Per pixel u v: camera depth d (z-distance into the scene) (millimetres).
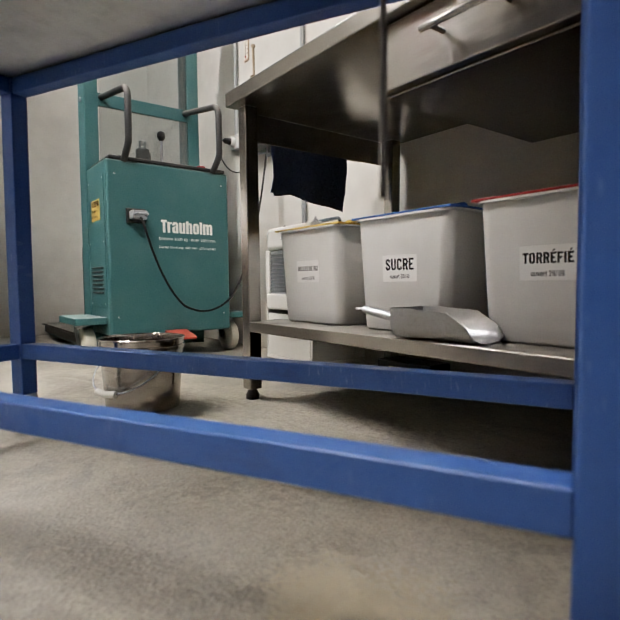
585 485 324
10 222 1144
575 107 1066
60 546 666
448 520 731
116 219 2125
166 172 2243
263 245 2620
